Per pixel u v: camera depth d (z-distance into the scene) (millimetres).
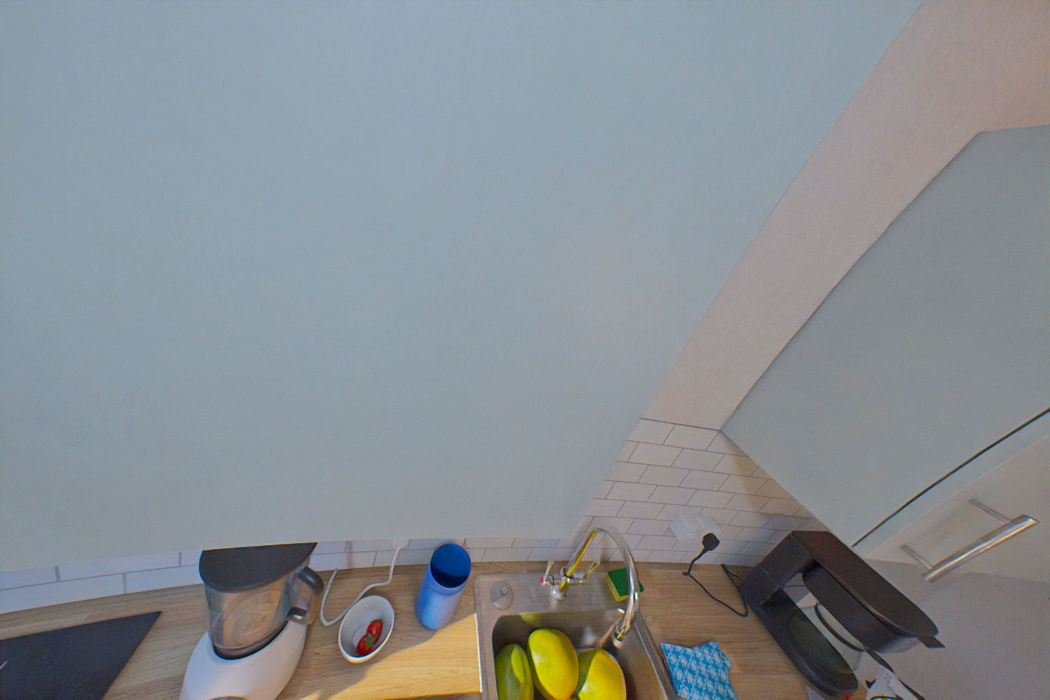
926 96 646
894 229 749
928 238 707
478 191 257
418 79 222
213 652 648
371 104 223
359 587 911
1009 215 643
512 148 249
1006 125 703
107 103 208
